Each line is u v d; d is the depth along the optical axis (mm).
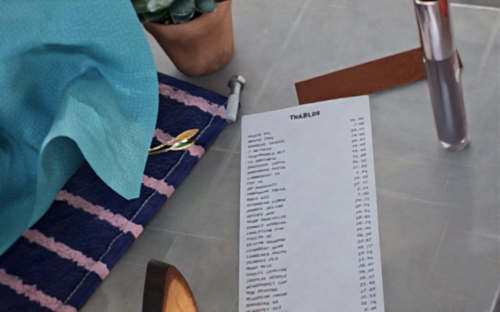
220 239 681
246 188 698
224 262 671
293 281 651
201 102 744
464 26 735
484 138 680
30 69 703
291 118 723
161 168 719
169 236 691
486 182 661
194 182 711
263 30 775
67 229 708
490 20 733
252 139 720
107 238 696
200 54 743
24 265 699
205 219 692
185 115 741
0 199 728
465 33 732
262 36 772
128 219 701
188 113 741
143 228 699
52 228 711
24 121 704
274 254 665
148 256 686
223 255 674
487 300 616
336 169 691
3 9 695
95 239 698
